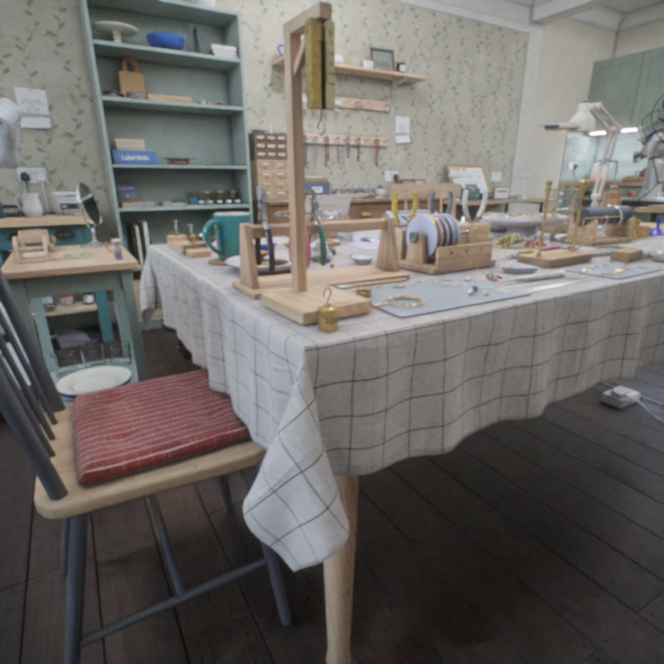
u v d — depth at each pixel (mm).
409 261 868
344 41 3336
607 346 783
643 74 4425
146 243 2795
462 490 1378
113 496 697
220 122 3030
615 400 1876
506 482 1413
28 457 638
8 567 1110
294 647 915
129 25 2431
